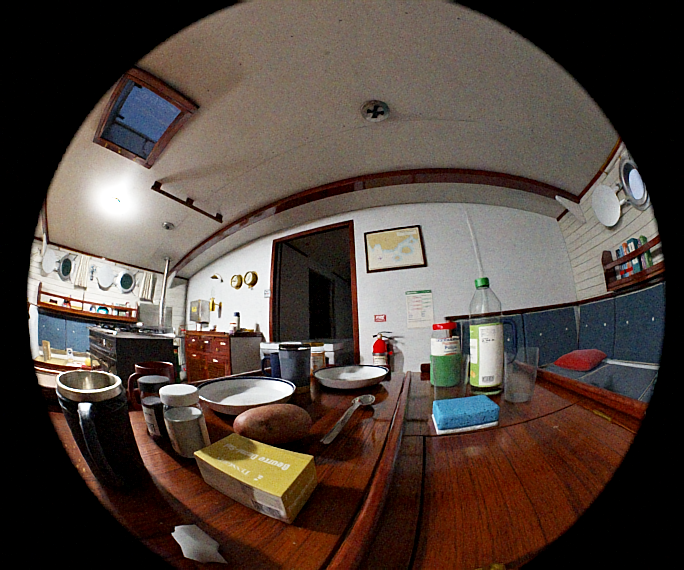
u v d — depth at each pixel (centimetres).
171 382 23.3
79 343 67.7
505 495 6.6
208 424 22.6
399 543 5.5
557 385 21.7
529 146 58.4
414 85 50.7
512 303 122.9
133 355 73.5
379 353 142.6
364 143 98.1
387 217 167.8
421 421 26.5
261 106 62.6
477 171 100.8
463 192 131.5
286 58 35.1
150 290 195.7
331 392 46.2
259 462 12.1
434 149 94.4
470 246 140.3
